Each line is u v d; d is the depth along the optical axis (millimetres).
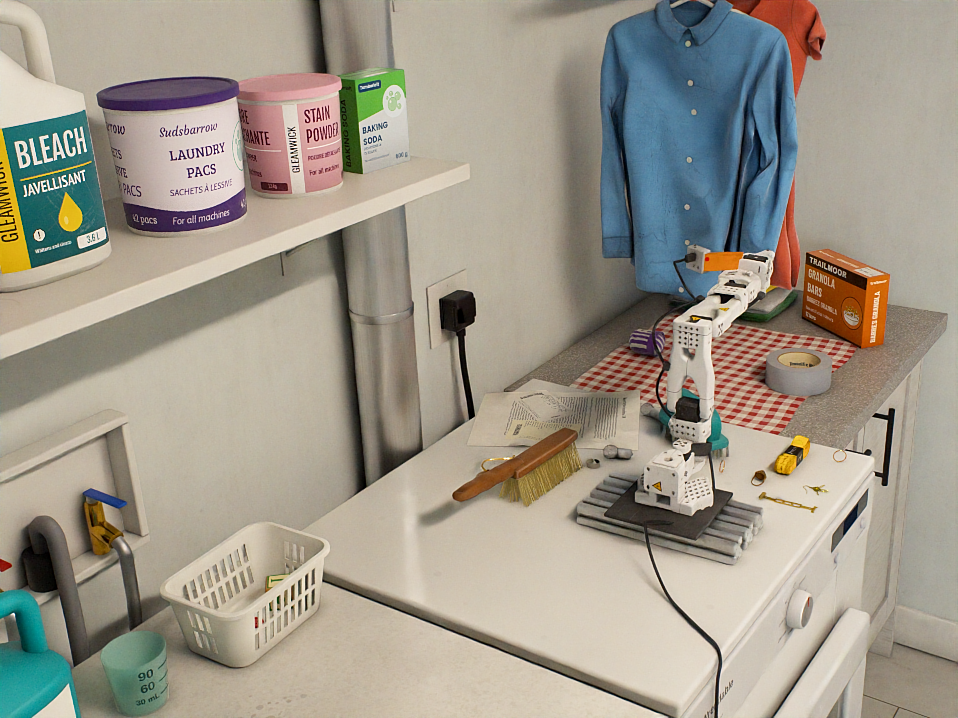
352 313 1792
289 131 1351
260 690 1342
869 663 2846
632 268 2635
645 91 2066
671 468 1566
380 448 1864
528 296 2284
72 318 1058
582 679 1357
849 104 2528
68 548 1461
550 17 2161
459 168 1505
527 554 1582
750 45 1922
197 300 1575
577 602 1473
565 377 2277
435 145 1946
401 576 1546
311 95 1341
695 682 1321
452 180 1497
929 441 2689
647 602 1466
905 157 2498
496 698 1309
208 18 1501
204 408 1623
